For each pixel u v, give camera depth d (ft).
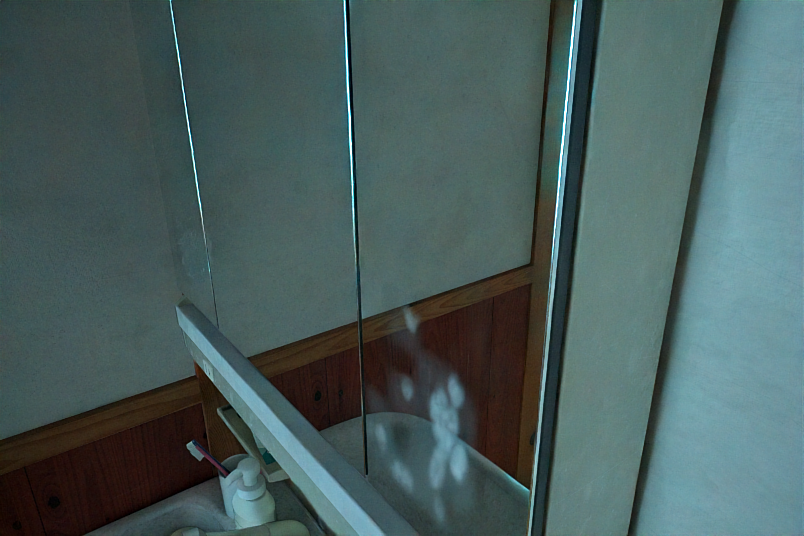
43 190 2.655
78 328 2.924
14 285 2.697
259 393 2.345
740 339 1.185
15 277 2.690
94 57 2.622
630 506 1.444
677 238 1.178
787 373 1.126
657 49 0.945
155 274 3.078
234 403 2.685
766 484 1.212
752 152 1.085
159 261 3.070
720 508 1.311
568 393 1.098
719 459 1.284
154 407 3.234
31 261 2.710
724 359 1.222
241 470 2.909
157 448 3.356
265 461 3.060
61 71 2.563
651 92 0.971
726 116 1.107
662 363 1.344
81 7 2.538
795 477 1.160
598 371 1.143
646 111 0.979
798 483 1.158
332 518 2.009
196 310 3.073
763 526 1.238
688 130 1.079
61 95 2.589
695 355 1.273
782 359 1.128
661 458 1.407
